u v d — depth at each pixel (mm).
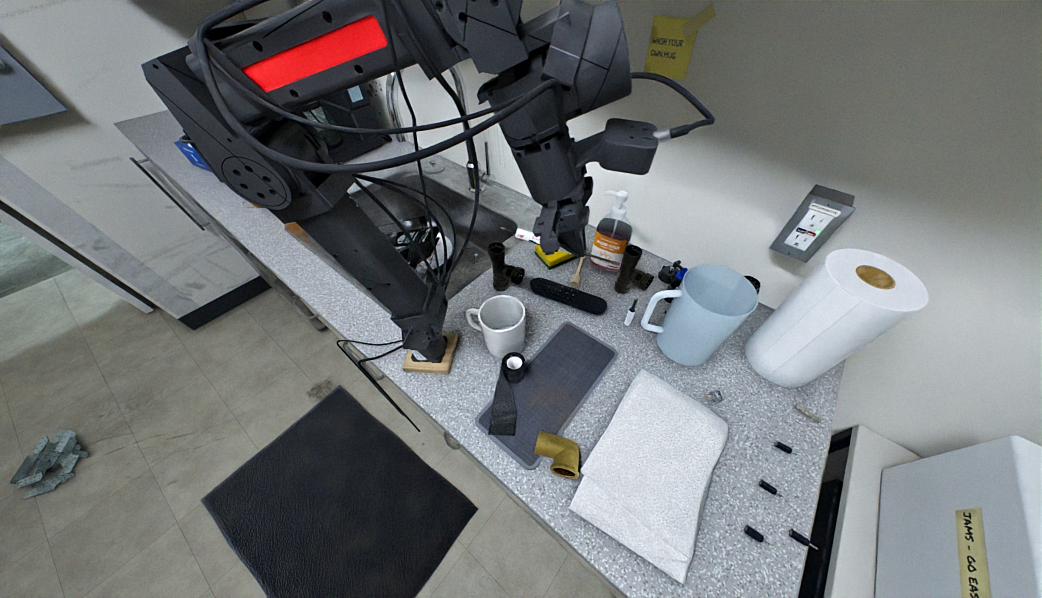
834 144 478
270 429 1408
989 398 557
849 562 577
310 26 218
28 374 1548
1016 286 454
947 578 461
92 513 1206
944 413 617
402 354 609
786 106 484
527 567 1130
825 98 454
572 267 764
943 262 485
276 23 218
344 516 1209
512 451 500
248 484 1269
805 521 453
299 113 316
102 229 1310
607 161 283
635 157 276
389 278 415
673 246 756
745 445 516
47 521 1188
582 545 431
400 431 1413
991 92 370
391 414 1459
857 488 652
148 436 1381
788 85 469
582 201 362
